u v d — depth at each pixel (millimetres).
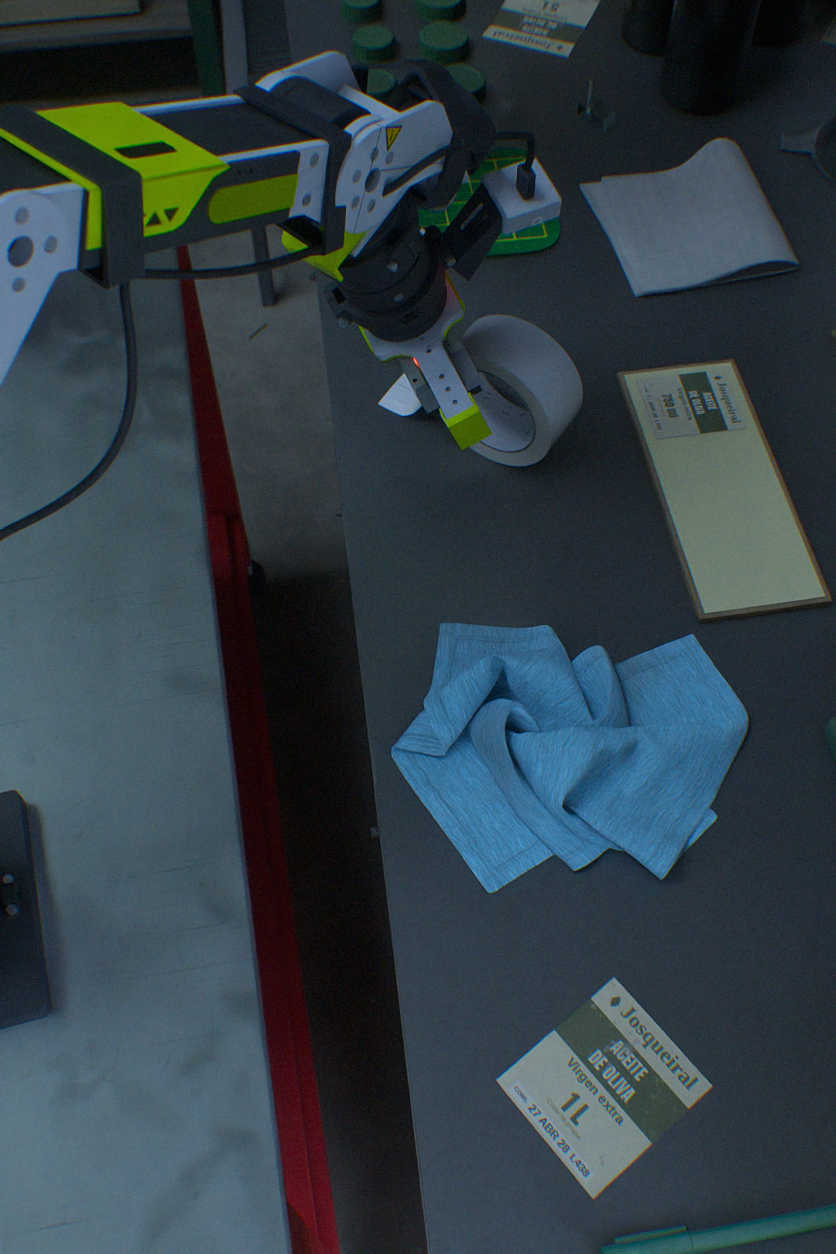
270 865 1362
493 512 831
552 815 698
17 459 911
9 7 2186
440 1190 605
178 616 836
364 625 783
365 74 660
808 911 681
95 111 511
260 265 550
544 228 979
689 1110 625
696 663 765
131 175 463
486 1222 597
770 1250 589
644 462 854
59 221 449
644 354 909
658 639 776
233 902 728
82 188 454
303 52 1115
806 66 1103
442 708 725
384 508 833
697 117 1062
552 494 839
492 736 710
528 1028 647
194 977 704
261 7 1903
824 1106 625
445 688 731
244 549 1617
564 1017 650
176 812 759
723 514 821
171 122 533
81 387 949
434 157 596
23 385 951
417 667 766
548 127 1054
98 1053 681
